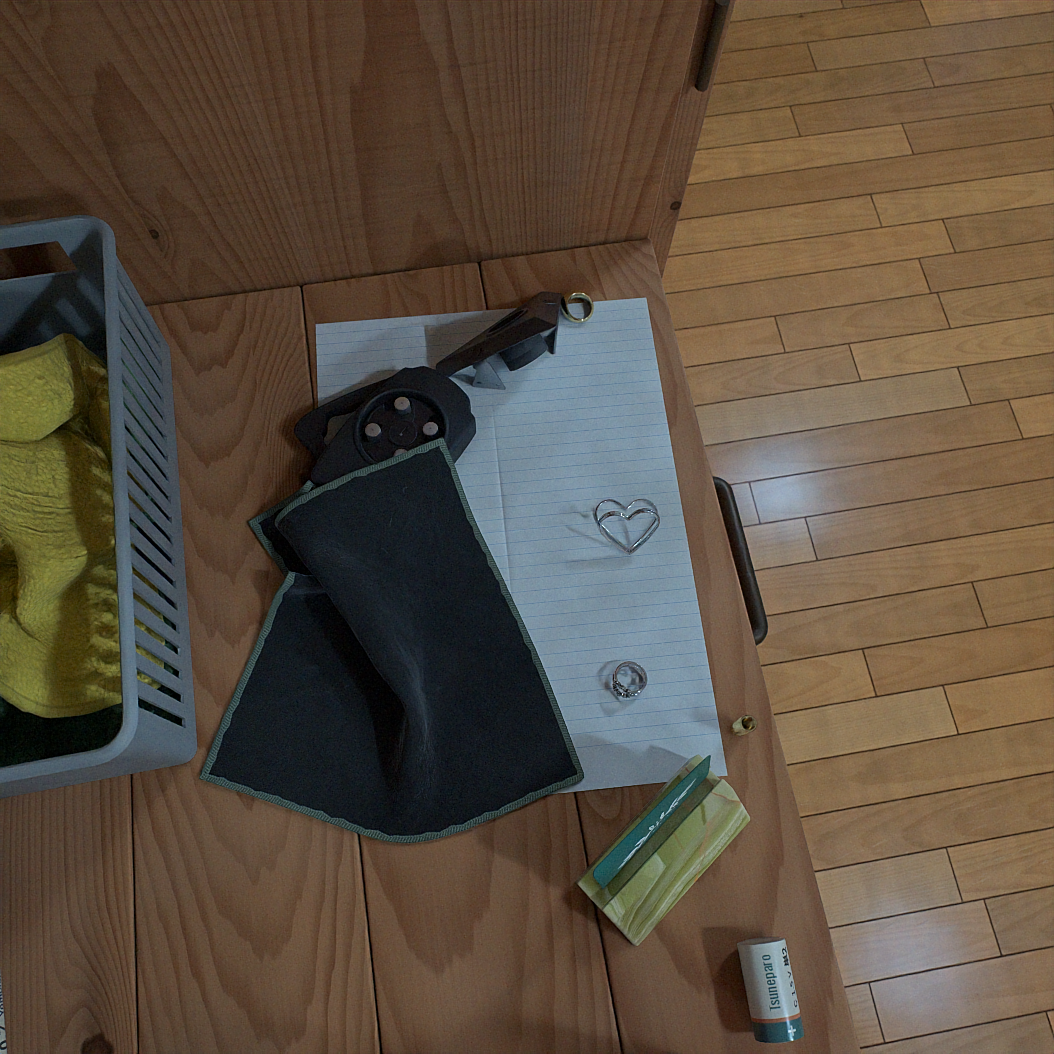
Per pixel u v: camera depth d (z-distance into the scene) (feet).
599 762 1.802
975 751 4.470
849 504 4.892
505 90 1.729
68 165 1.721
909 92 5.839
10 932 1.688
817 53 5.935
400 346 2.106
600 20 1.617
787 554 4.793
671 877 1.683
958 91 5.847
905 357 5.196
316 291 2.154
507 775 1.783
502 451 2.022
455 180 1.935
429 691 1.825
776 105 5.787
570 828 1.763
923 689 4.567
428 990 1.666
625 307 2.150
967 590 4.742
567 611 1.903
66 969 1.669
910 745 4.475
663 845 1.674
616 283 2.175
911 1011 4.086
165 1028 1.639
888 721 4.512
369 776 1.779
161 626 1.666
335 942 1.690
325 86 1.650
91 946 1.682
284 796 1.767
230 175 1.813
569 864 1.741
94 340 2.026
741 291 5.326
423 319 2.131
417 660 1.829
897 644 4.641
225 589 1.910
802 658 4.611
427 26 1.568
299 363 2.090
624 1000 1.666
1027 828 4.354
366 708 1.822
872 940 4.181
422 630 1.864
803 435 5.023
